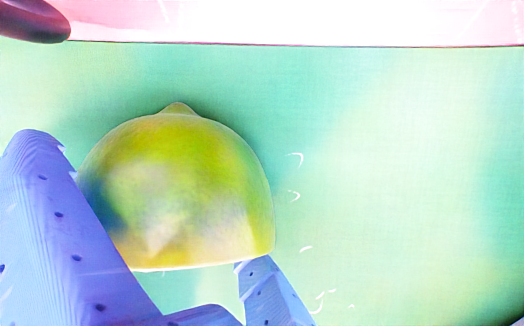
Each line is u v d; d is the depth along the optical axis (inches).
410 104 4.74
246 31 4.56
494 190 5.04
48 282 2.19
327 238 5.39
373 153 4.96
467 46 4.51
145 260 3.06
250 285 4.55
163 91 4.83
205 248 3.19
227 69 4.71
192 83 4.78
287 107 4.82
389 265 5.47
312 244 5.43
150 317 2.35
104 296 2.28
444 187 5.06
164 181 3.18
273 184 5.17
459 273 5.46
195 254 3.15
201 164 3.35
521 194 5.04
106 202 3.17
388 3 4.39
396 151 4.94
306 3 4.43
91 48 4.71
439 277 5.49
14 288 2.31
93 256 2.51
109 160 3.31
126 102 4.90
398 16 4.43
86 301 2.16
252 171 3.77
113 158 3.31
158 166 3.22
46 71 4.83
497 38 4.46
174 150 3.33
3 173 2.83
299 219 5.31
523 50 4.49
